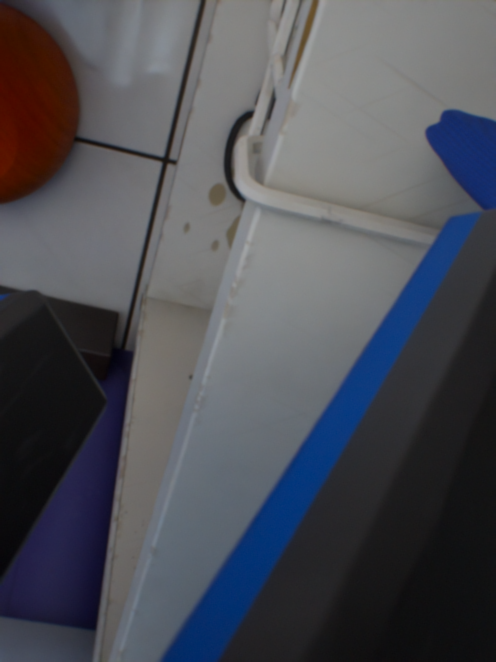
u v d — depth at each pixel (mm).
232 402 206
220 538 238
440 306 58
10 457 97
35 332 101
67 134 470
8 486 96
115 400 552
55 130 458
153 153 516
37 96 442
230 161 493
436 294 59
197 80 480
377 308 189
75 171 522
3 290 567
